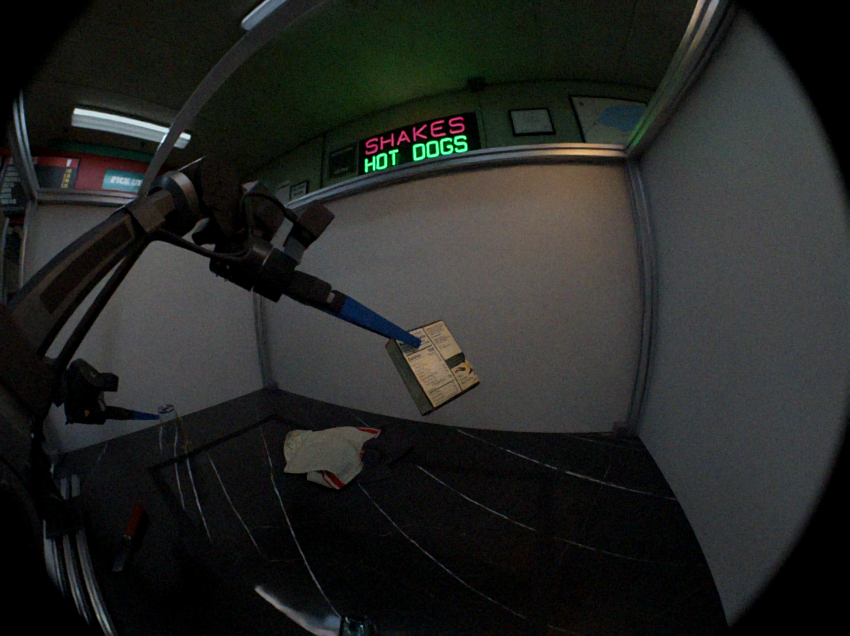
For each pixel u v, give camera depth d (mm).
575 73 1026
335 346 911
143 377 545
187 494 327
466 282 709
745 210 130
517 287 655
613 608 100
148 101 711
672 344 390
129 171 1185
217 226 170
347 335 885
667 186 344
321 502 417
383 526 364
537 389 650
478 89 1373
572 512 327
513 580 217
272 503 387
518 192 628
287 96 1317
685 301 340
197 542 218
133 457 352
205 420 685
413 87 1421
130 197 445
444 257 728
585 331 588
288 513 368
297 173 2063
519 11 640
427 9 710
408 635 141
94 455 256
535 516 346
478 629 142
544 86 1201
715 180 182
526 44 889
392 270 796
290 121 1637
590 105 1091
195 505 306
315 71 1130
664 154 316
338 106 1567
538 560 243
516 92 1289
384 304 816
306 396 1005
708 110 127
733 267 182
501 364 687
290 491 437
